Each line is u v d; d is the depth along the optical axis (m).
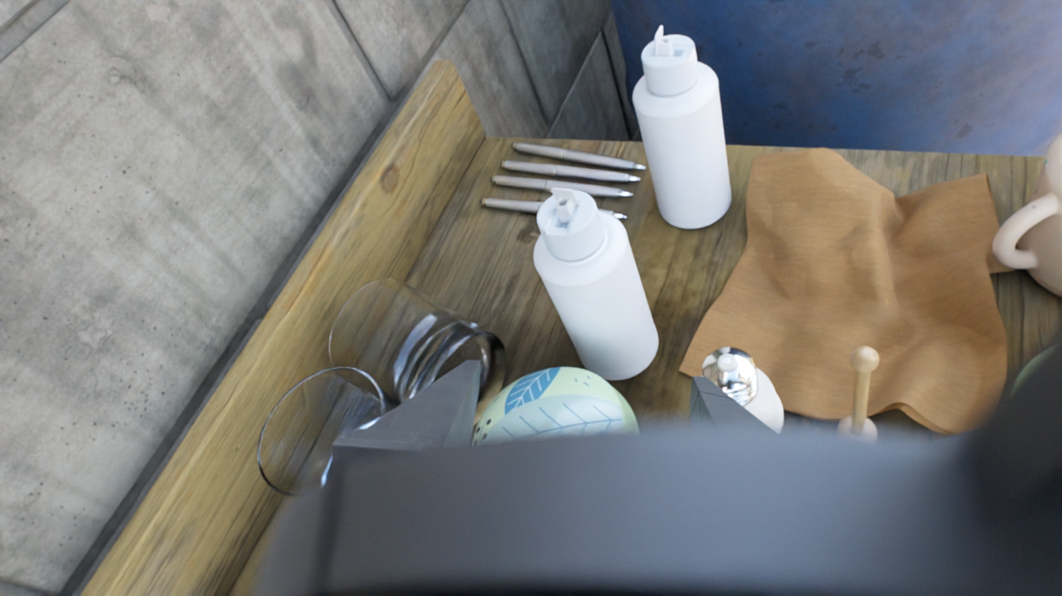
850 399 0.417
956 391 0.391
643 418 0.457
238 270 0.508
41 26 0.376
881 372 0.422
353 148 0.598
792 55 0.625
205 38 0.461
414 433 0.195
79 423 0.420
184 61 0.449
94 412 0.427
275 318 0.484
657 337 0.482
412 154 0.583
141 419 0.455
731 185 0.553
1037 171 0.479
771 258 0.490
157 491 0.424
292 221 0.548
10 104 0.366
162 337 0.461
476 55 0.747
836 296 0.452
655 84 0.448
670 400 0.459
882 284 0.429
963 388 0.391
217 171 0.482
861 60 0.608
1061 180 0.377
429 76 0.609
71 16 0.386
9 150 0.368
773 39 0.620
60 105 0.387
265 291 0.539
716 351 0.346
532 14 0.842
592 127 1.048
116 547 0.408
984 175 0.447
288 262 0.555
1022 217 0.387
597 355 0.453
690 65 0.438
